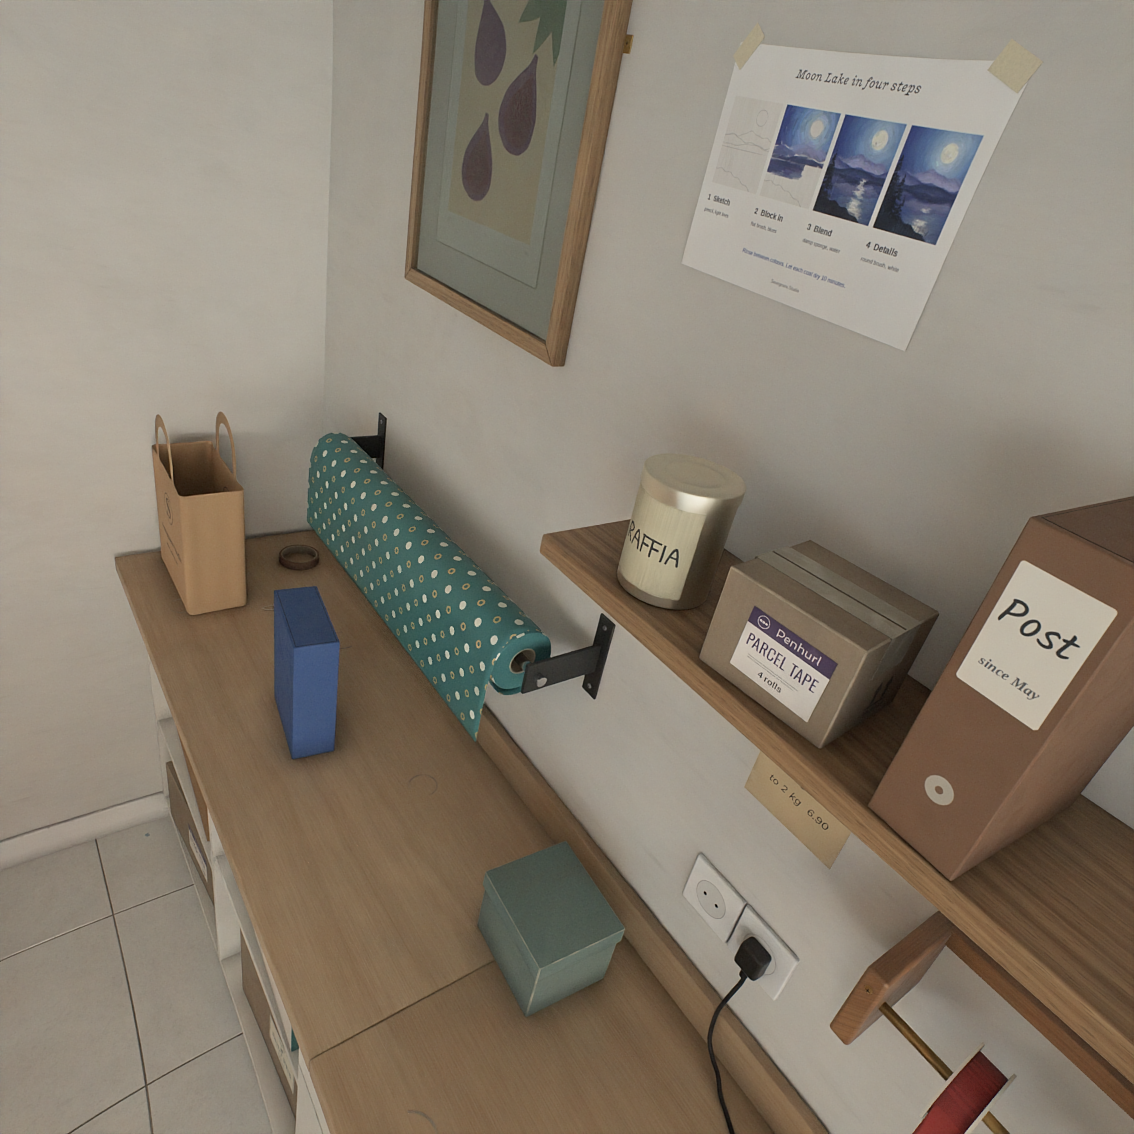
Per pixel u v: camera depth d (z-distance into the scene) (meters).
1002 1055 0.731
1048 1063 0.699
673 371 0.913
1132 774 0.600
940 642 0.705
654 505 0.711
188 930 1.956
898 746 0.637
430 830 1.261
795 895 0.901
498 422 1.241
